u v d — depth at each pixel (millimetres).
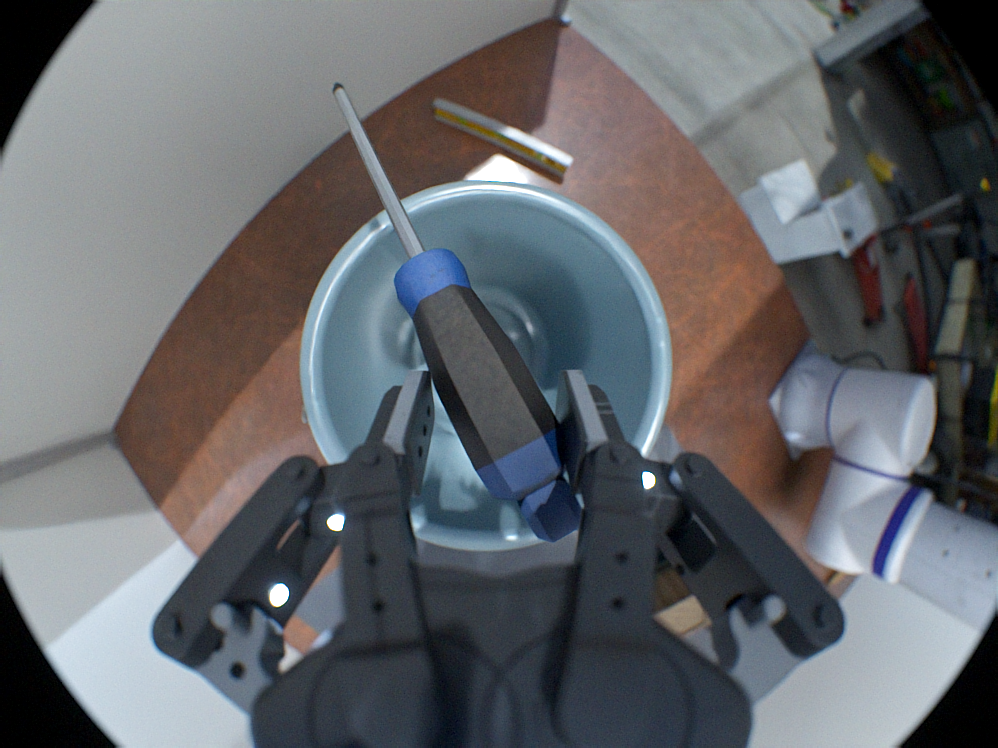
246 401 481
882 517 294
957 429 1016
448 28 386
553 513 101
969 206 1465
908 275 1523
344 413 268
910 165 1510
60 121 80
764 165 1316
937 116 1332
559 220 252
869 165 1422
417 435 97
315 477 72
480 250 353
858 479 361
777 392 564
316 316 231
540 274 384
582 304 359
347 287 244
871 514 316
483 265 408
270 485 68
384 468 76
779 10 1278
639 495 70
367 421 304
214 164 309
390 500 68
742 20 1254
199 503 479
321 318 233
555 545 549
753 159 1307
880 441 340
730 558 58
